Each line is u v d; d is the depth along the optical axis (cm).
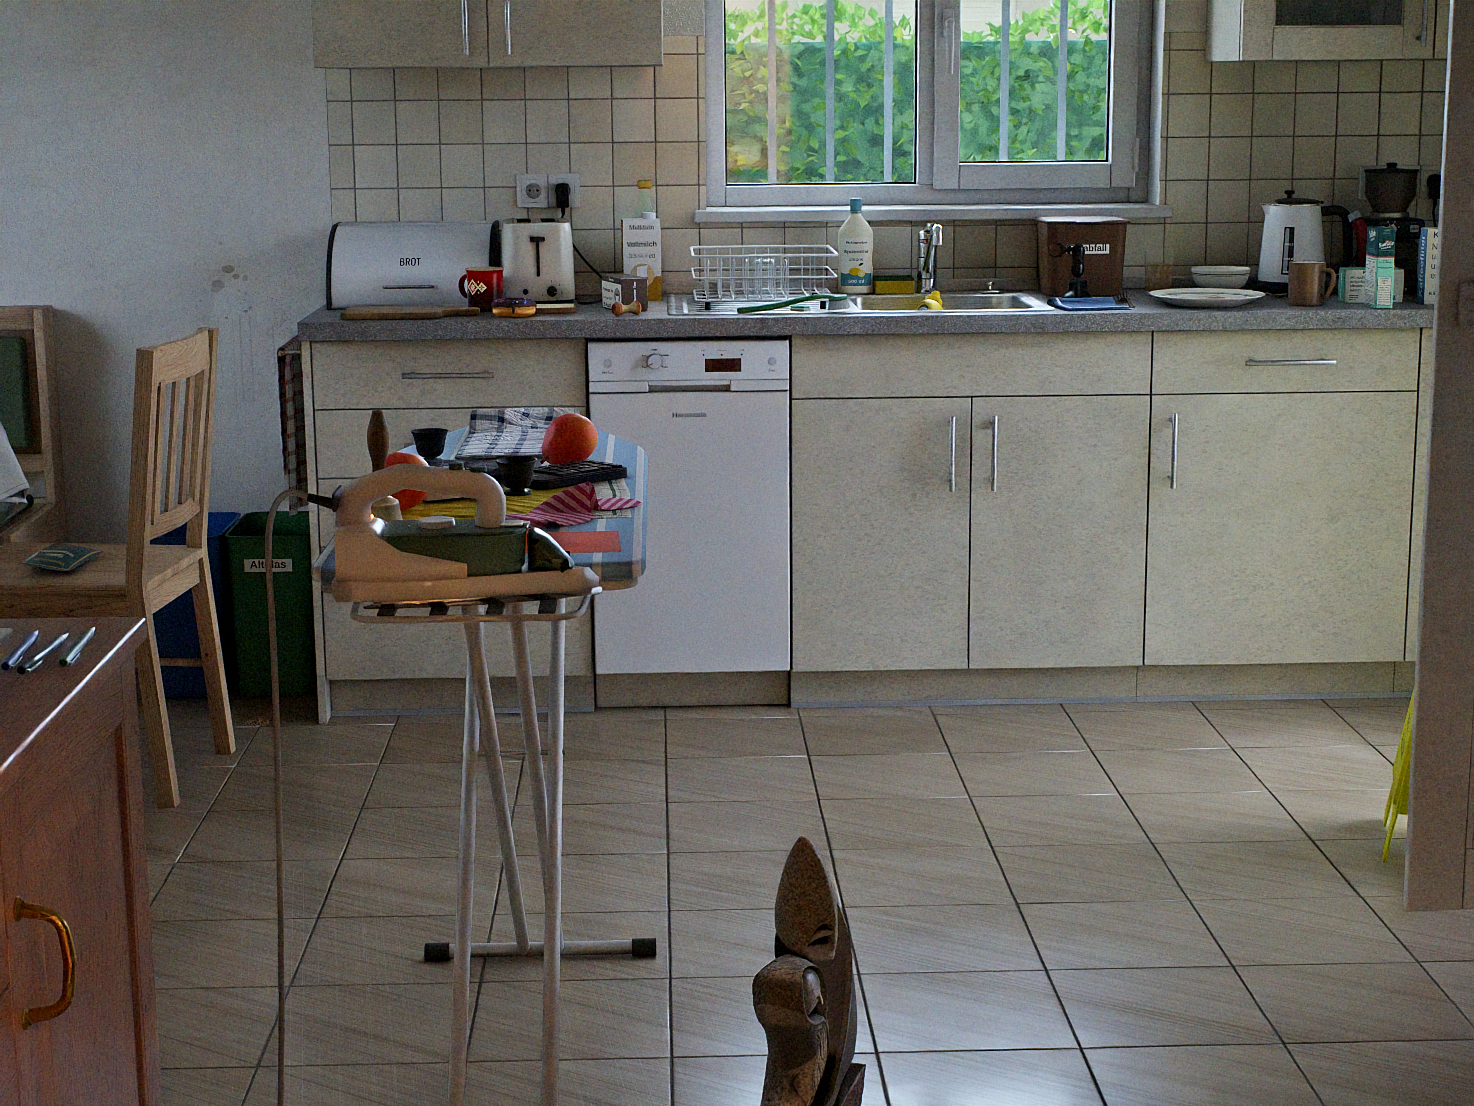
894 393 503.1
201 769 479.8
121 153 541.6
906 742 495.1
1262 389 505.9
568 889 406.5
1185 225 554.0
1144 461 508.1
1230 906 395.4
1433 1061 332.5
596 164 546.1
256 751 492.5
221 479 557.9
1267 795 456.4
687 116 544.6
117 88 538.6
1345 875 410.4
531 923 390.1
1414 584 516.0
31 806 194.0
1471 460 373.0
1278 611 516.1
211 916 394.7
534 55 507.1
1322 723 507.0
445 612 240.8
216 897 403.9
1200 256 555.6
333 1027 347.7
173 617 530.7
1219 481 509.7
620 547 264.7
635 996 358.5
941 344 501.3
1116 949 376.2
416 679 518.8
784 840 431.9
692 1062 334.2
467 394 499.7
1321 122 550.3
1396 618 517.4
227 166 543.1
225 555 536.3
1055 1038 341.5
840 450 505.2
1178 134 549.6
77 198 543.3
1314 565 514.3
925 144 560.3
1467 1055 334.5
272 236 546.7
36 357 540.5
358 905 399.4
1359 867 414.5
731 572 508.7
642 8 505.9
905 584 511.8
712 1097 322.6
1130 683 525.0
